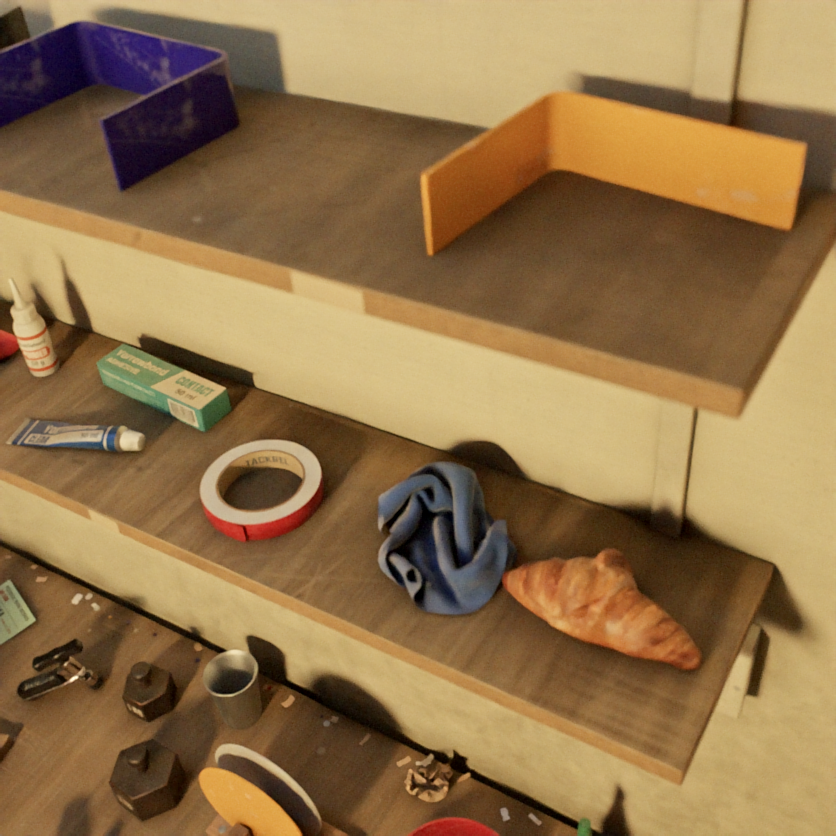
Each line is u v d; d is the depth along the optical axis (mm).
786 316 526
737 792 1028
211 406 993
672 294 547
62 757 1344
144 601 1518
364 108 761
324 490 924
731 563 822
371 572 845
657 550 839
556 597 758
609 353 512
